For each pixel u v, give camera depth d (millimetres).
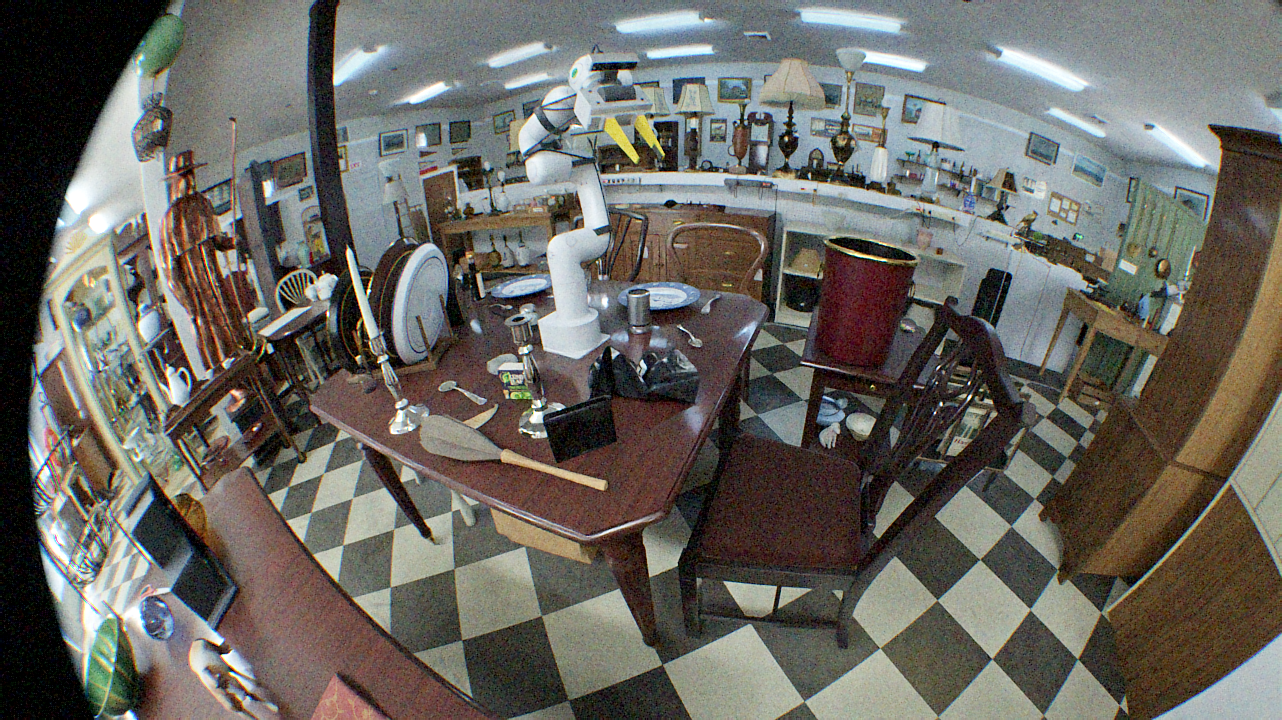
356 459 1539
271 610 282
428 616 1005
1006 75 3179
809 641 1090
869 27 2981
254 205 1312
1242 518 457
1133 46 982
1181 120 1423
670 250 1659
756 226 2559
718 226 1574
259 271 1660
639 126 530
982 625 1085
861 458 1060
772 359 2481
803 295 2852
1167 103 1362
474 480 563
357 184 4691
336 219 1859
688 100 2360
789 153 2506
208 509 352
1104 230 5114
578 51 4336
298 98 1802
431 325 869
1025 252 2343
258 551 345
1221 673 335
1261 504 384
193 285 680
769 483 979
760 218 2516
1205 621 493
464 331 1016
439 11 1752
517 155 7678
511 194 3202
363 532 1208
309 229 3958
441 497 1432
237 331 1108
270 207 2907
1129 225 1696
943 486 571
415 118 5265
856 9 2638
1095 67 1722
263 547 356
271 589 308
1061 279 2304
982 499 1568
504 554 1262
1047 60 2181
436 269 810
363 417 670
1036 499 1557
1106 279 3731
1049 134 4559
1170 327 1863
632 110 520
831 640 1091
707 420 721
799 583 837
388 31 1649
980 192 5730
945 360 738
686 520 1461
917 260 1006
